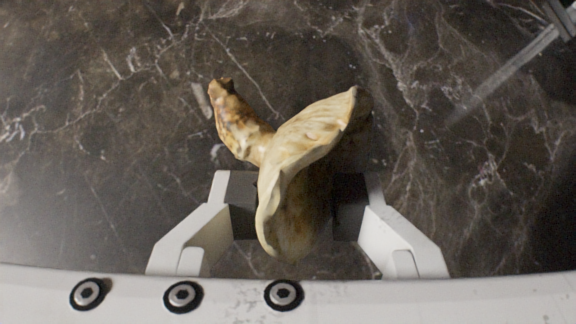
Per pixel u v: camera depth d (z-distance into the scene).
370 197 0.104
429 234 0.270
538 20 0.356
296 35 0.319
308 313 0.066
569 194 0.291
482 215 0.278
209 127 0.284
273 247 0.094
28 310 0.063
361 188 0.107
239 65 0.304
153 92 0.290
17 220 0.247
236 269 0.251
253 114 0.118
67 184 0.260
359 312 0.066
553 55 0.342
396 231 0.092
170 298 0.067
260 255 0.256
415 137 0.296
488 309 0.065
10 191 0.254
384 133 0.295
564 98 0.325
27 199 0.253
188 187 0.267
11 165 0.260
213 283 0.072
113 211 0.257
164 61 0.300
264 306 0.067
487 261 0.267
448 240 0.270
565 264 0.270
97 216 0.254
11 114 0.274
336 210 0.107
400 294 0.069
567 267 0.269
